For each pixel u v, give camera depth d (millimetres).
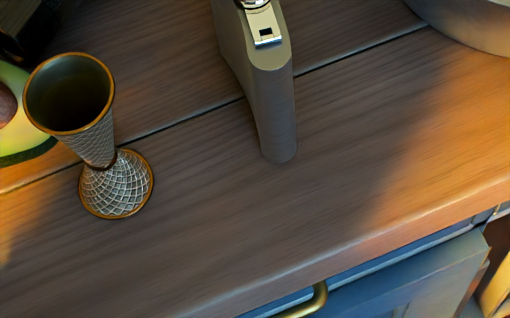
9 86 506
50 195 521
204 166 522
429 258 769
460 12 514
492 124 521
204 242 503
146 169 520
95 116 467
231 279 493
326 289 651
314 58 548
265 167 519
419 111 528
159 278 496
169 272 497
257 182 516
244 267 495
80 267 502
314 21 559
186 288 492
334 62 548
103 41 563
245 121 533
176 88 545
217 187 516
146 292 493
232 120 534
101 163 473
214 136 530
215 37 559
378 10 559
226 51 534
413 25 553
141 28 566
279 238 501
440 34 549
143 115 539
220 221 507
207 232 505
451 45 545
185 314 487
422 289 800
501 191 524
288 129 485
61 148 534
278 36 425
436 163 513
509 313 1292
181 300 490
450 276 801
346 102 533
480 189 505
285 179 515
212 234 505
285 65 425
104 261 502
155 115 539
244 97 542
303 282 521
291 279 507
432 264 767
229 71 548
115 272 499
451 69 538
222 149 526
